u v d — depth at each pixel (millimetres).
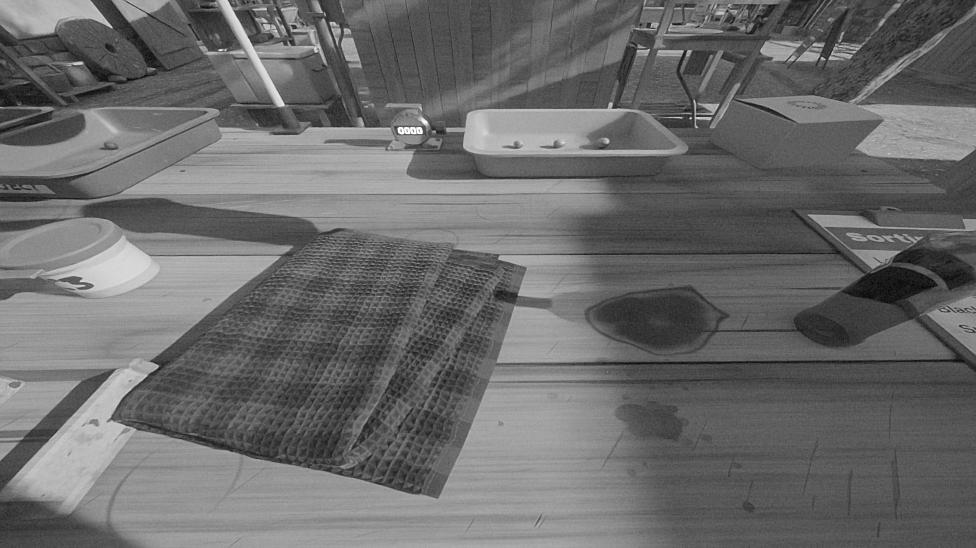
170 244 331
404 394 197
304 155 502
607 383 219
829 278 299
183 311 265
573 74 2335
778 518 164
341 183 434
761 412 205
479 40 2154
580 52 2219
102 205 387
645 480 176
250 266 307
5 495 143
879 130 2860
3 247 240
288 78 2383
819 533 160
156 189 418
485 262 298
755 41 2183
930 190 428
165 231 348
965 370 228
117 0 3935
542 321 259
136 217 368
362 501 168
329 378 200
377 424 182
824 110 442
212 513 164
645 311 266
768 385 218
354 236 313
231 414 178
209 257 316
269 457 175
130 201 395
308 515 164
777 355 236
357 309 243
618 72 2546
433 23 2074
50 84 3253
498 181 440
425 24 2078
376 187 426
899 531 160
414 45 2174
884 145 2595
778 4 2025
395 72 2312
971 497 171
